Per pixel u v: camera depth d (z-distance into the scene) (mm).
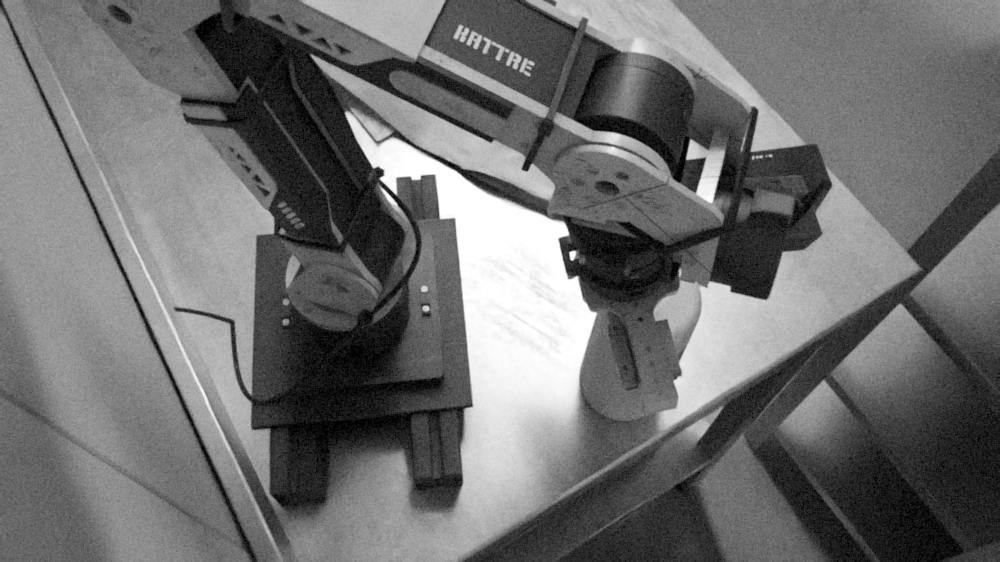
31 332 402
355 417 718
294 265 690
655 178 382
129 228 769
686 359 794
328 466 746
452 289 773
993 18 2193
